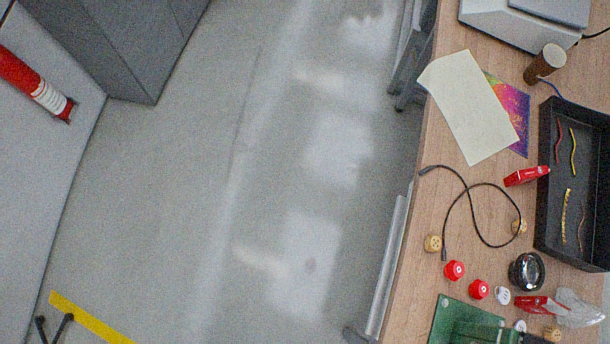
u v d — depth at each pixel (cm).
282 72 163.2
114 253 150.2
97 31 101.1
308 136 157.3
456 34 68.2
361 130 157.6
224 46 166.9
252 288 147.1
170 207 153.1
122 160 157.6
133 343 143.6
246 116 159.4
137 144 158.7
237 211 152.2
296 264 148.4
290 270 148.0
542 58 59.0
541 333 57.2
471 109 64.5
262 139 157.4
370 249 149.0
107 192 155.1
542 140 61.9
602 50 67.6
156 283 147.8
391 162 155.0
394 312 58.6
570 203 61.1
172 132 159.1
